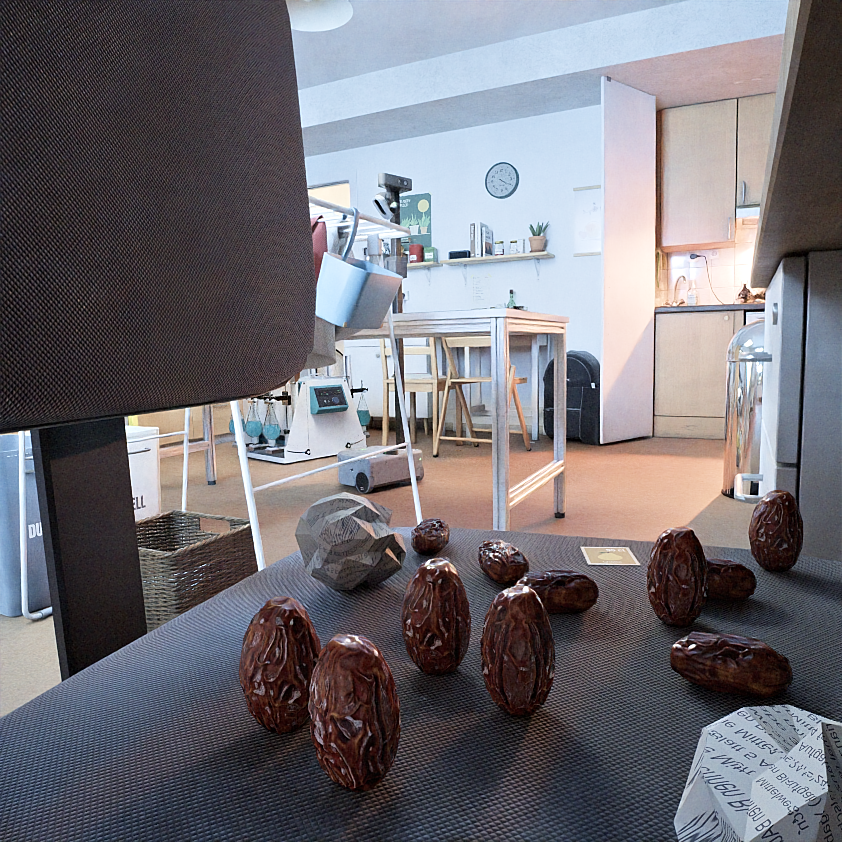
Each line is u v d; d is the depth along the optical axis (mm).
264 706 228
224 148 413
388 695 200
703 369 4239
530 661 236
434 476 3255
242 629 332
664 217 4450
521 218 4616
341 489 3002
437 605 270
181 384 371
